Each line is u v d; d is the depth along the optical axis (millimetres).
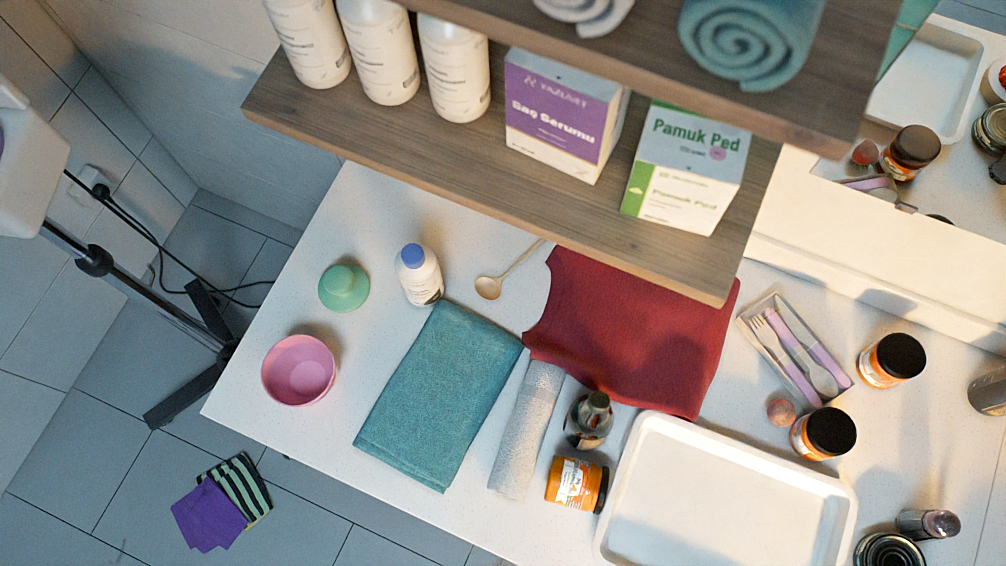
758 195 828
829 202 964
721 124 723
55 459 1974
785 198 998
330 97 880
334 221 1201
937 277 1013
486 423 1089
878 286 1077
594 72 532
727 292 791
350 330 1139
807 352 1106
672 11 524
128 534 1908
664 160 710
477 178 841
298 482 1944
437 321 1115
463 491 1058
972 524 1031
